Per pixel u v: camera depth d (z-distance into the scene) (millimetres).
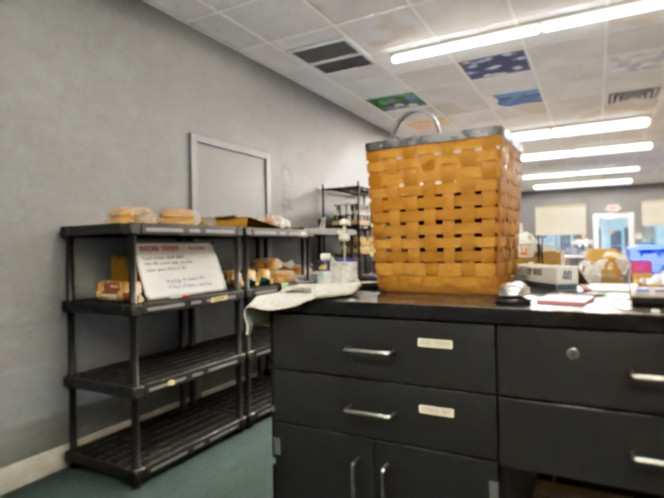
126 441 2863
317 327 1351
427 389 1204
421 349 1210
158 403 3356
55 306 2729
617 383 1012
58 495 2442
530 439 1093
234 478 2587
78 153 2866
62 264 2769
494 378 1128
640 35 4010
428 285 1482
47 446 2677
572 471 1054
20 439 2553
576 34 3971
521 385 1101
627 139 8095
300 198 5015
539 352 1082
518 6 3481
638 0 3403
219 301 3034
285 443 1405
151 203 3331
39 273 2654
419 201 1480
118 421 3074
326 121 5529
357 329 1293
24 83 2600
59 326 2748
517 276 1683
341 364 1316
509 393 1113
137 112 3241
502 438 1121
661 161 10415
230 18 3572
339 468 1323
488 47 4195
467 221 1410
